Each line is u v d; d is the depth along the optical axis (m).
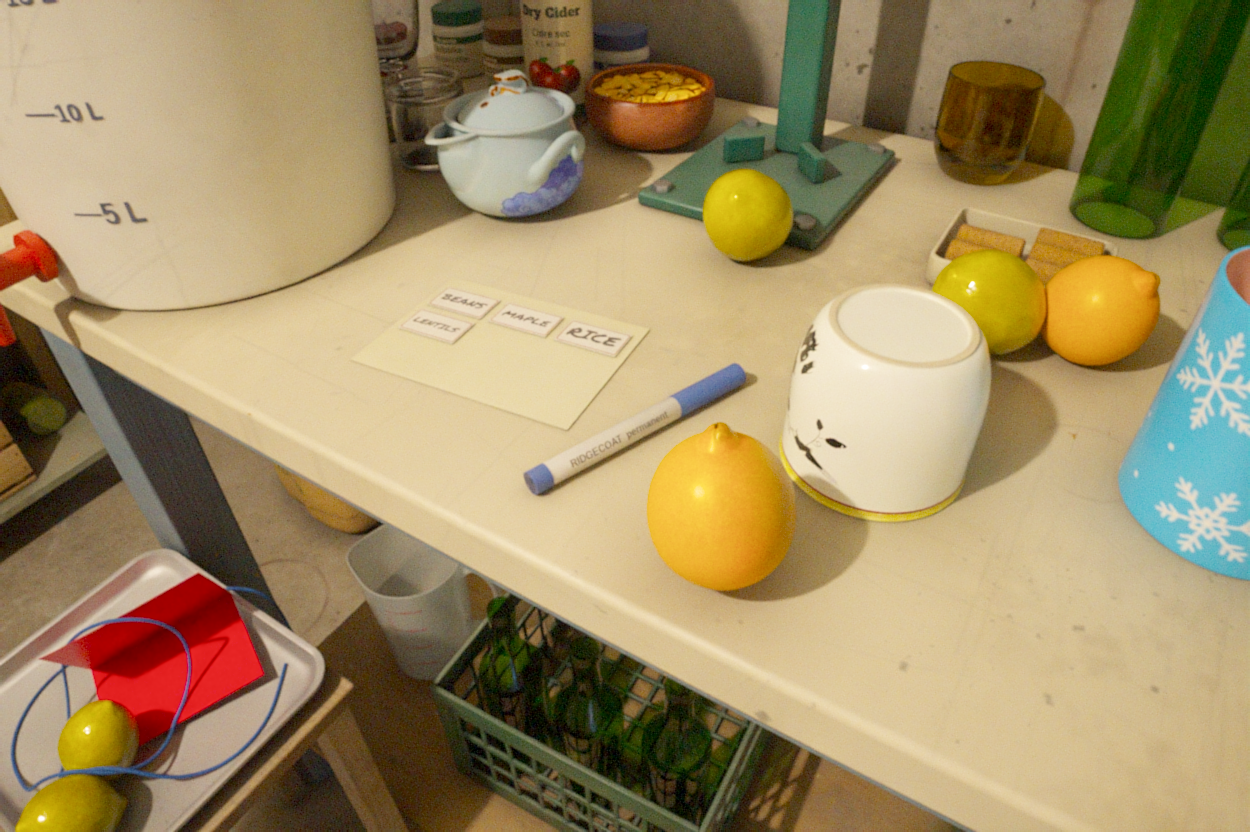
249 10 0.438
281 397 0.455
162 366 0.482
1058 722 0.298
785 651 0.325
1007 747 0.291
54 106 0.427
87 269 0.506
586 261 0.571
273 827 1.106
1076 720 0.299
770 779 0.984
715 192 0.527
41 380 1.672
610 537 0.373
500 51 0.799
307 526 1.549
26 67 0.412
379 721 1.047
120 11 0.403
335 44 0.499
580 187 0.666
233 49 0.443
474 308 0.520
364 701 1.069
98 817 0.578
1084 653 0.321
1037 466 0.407
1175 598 0.341
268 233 0.516
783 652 0.325
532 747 0.821
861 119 0.784
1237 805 0.271
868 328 0.362
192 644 0.733
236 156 0.477
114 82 0.423
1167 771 0.282
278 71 0.468
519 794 0.933
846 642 0.328
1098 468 0.405
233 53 0.444
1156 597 0.342
